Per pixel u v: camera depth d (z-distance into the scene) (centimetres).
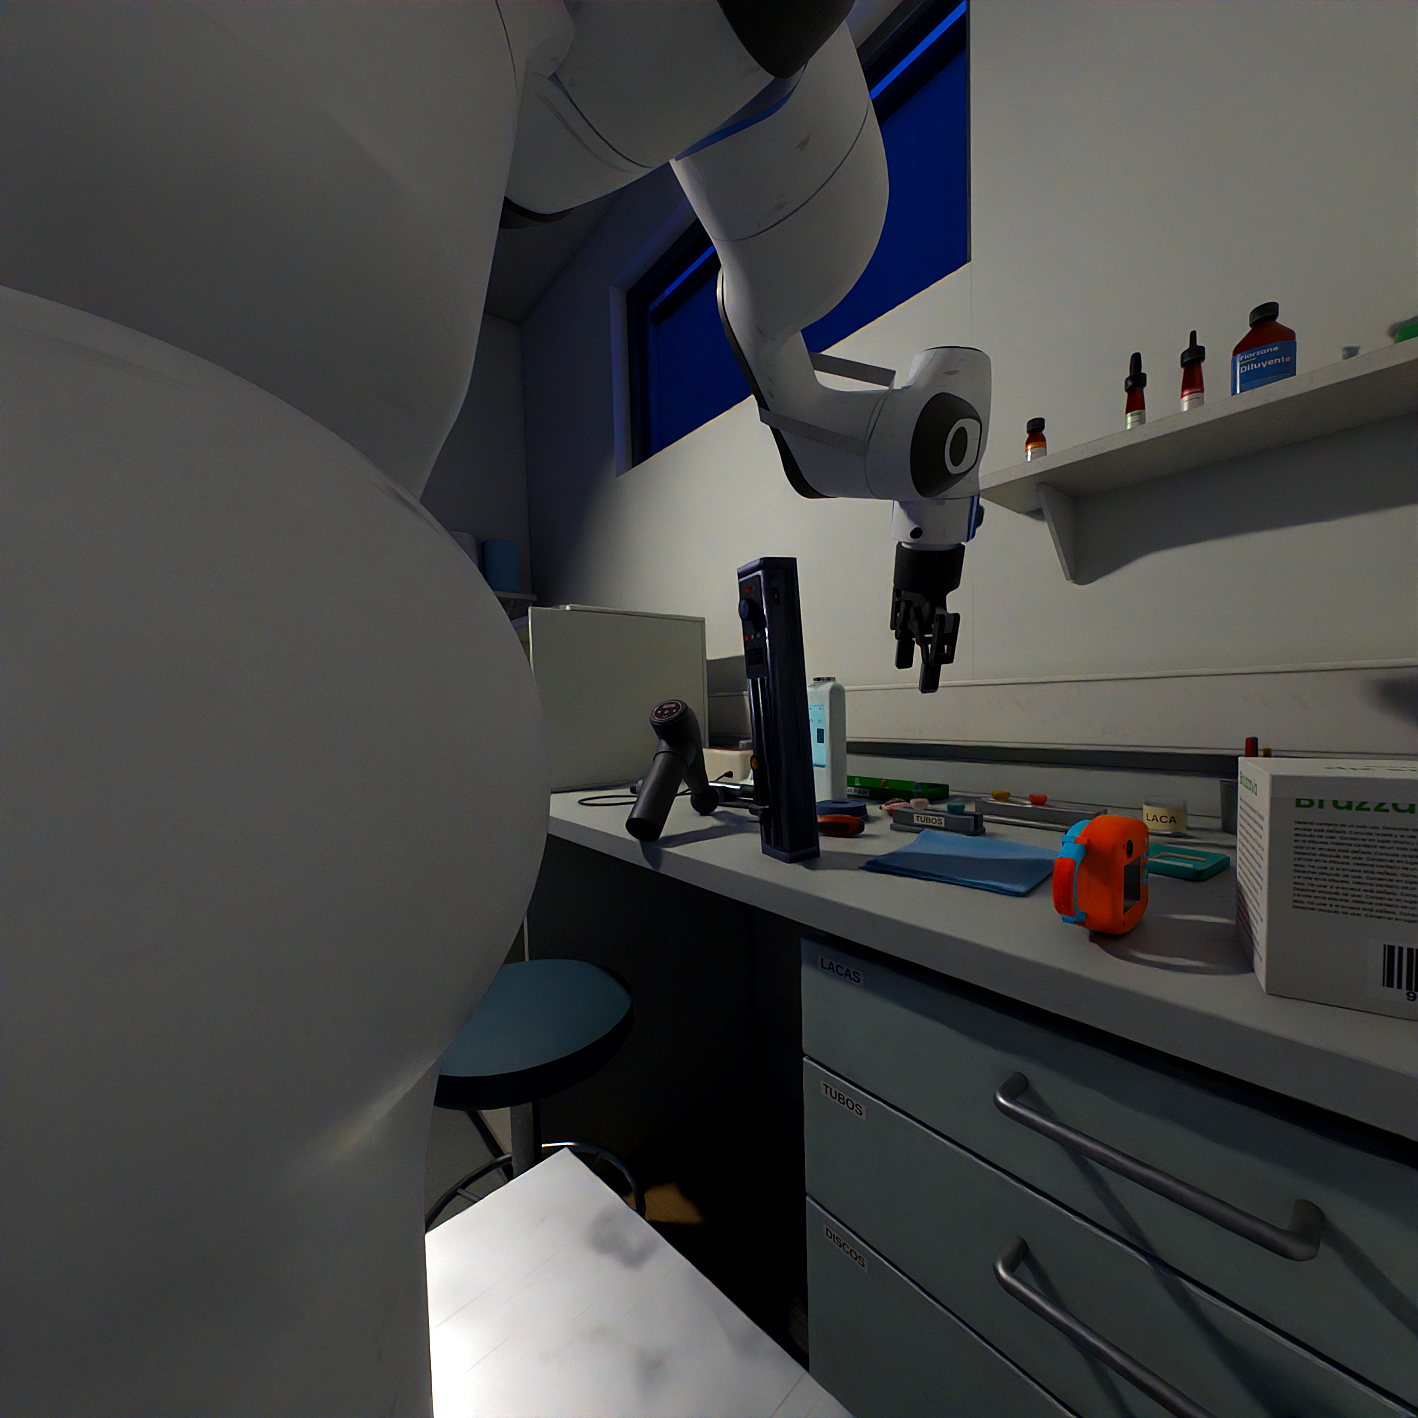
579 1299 34.3
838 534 123.8
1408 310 64.0
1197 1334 32.9
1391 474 65.6
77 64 9.5
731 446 147.6
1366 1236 27.6
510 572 222.7
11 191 10.3
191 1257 6.4
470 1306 34.1
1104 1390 36.7
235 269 11.6
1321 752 67.2
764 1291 98.1
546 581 234.2
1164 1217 33.8
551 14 19.3
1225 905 45.6
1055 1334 38.8
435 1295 34.8
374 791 5.5
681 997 135.2
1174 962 36.1
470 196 14.4
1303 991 31.2
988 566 100.2
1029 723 91.6
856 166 32.5
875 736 113.4
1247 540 75.0
